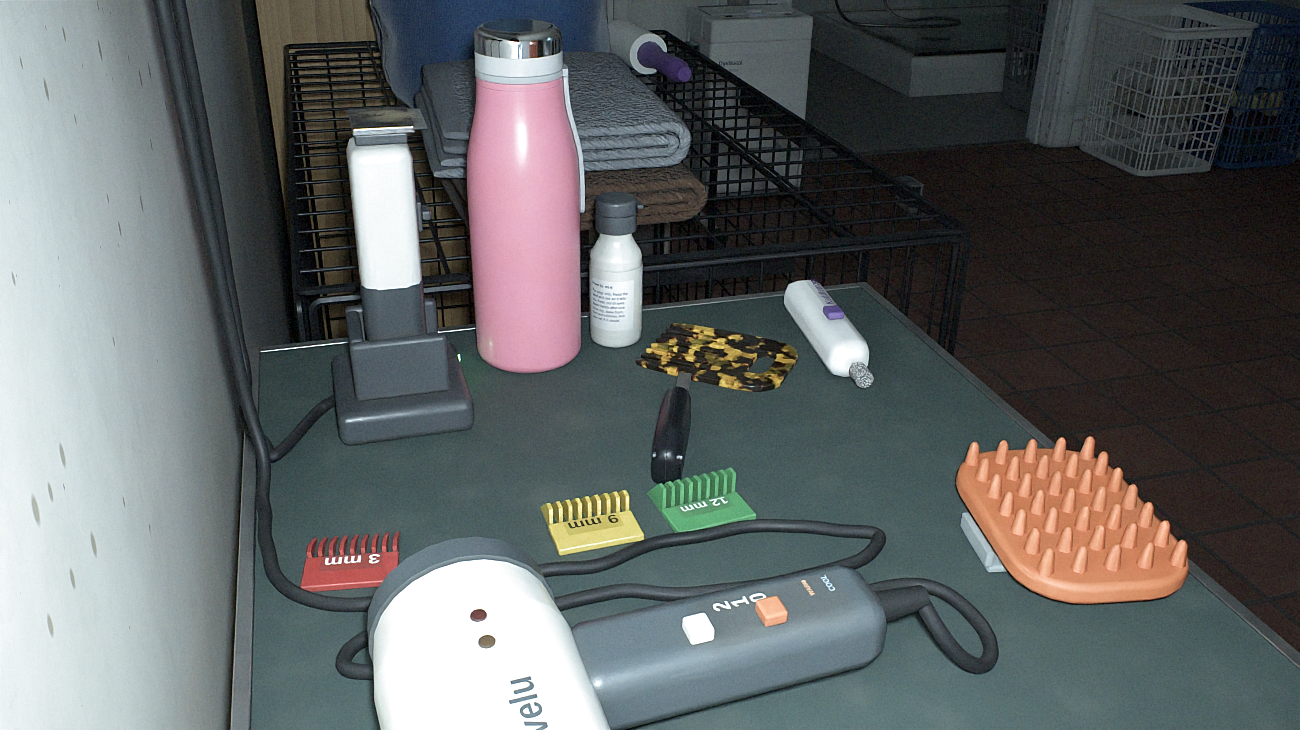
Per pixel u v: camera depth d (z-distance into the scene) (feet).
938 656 1.687
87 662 1.098
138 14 1.965
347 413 2.162
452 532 1.946
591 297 2.556
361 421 2.162
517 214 2.281
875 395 2.408
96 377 1.290
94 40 1.528
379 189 2.051
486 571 1.429
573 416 2.308
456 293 6.235
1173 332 7.525
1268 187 10.336
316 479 2.086
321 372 2.461
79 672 1.064
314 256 5.546
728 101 9.258
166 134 2.137
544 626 1.371
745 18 9.014
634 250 2.506
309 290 2.730
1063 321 7.653
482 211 2.307
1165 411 6.563
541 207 2.284
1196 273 8.456
